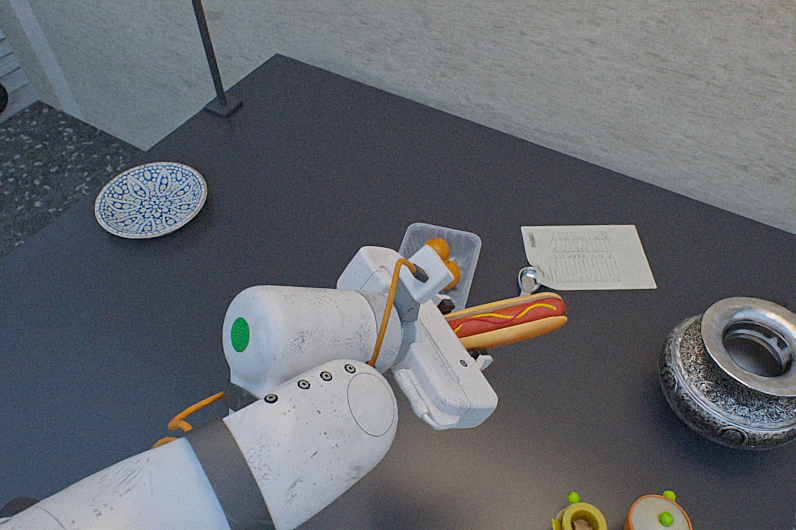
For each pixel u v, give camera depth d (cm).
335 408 38.3
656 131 120.0
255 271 107.2
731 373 75.3
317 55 156.1
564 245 111.2
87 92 235.7
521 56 125.0
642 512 73.4
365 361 50.6
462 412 52.9
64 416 89.6
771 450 86.5
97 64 217.8
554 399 91.5
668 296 103.9
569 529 76.2
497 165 125.2
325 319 47.2
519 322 62.4
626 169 129.3
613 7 108.7
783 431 77.4
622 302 103.1
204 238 112.2
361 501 81.9
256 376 45.0
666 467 84.9
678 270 107.5
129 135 240.6
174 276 106.4
